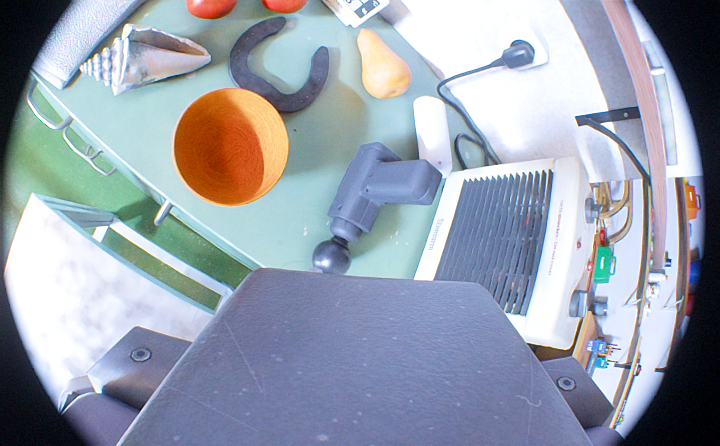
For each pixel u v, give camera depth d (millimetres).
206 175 309
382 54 396
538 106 464
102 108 248
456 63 488
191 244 1081
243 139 334
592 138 438
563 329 285
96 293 314
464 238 418
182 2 288
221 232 329
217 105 298
